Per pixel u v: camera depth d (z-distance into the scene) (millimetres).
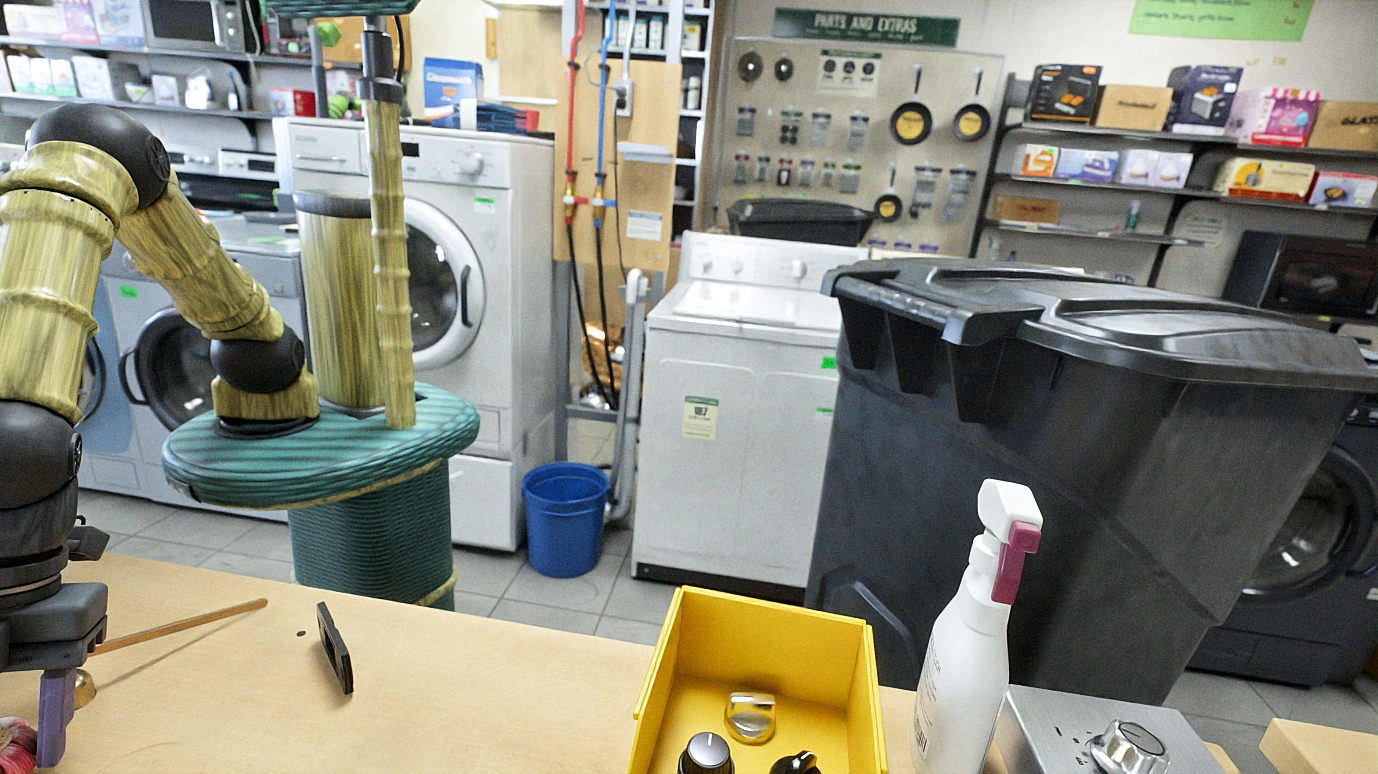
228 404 973
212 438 931
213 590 703
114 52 5093
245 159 4409
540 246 2145
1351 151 3744
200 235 723
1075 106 3901
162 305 2123
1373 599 1900
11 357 463
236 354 908
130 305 2140
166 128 5225
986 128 4253
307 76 4930
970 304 941
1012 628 944
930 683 541
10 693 559
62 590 487
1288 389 889
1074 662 992
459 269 1895
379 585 1111
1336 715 1880
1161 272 4486
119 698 563
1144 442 811
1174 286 4502
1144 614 1016
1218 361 775
